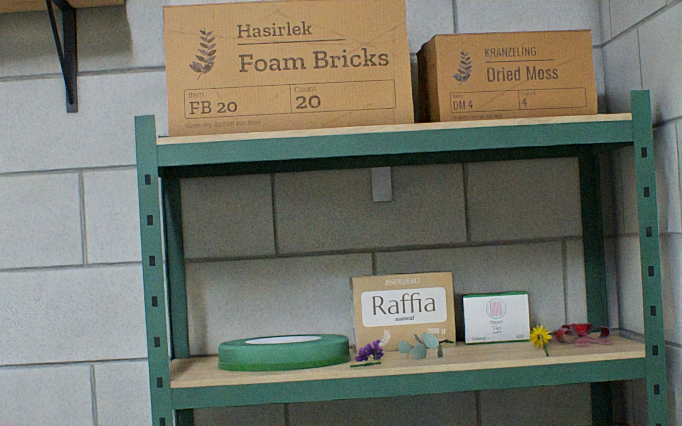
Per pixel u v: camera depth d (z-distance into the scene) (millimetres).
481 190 2722
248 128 2309
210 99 2303
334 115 2325
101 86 2685
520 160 2726
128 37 2689
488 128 2271
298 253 2702
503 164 2724
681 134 2216
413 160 2707
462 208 2719
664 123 2314
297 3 2320
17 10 2651
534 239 2726
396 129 2264
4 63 2675
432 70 2410
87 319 2679
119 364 2682
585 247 2727
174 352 2683
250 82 2310
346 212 2707
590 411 2729
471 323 2610
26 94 2677
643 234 2280
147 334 2236
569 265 2729
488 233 2722
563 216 2730
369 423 2706
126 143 2686
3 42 2676
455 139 2268
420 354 2390
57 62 2681
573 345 2461
